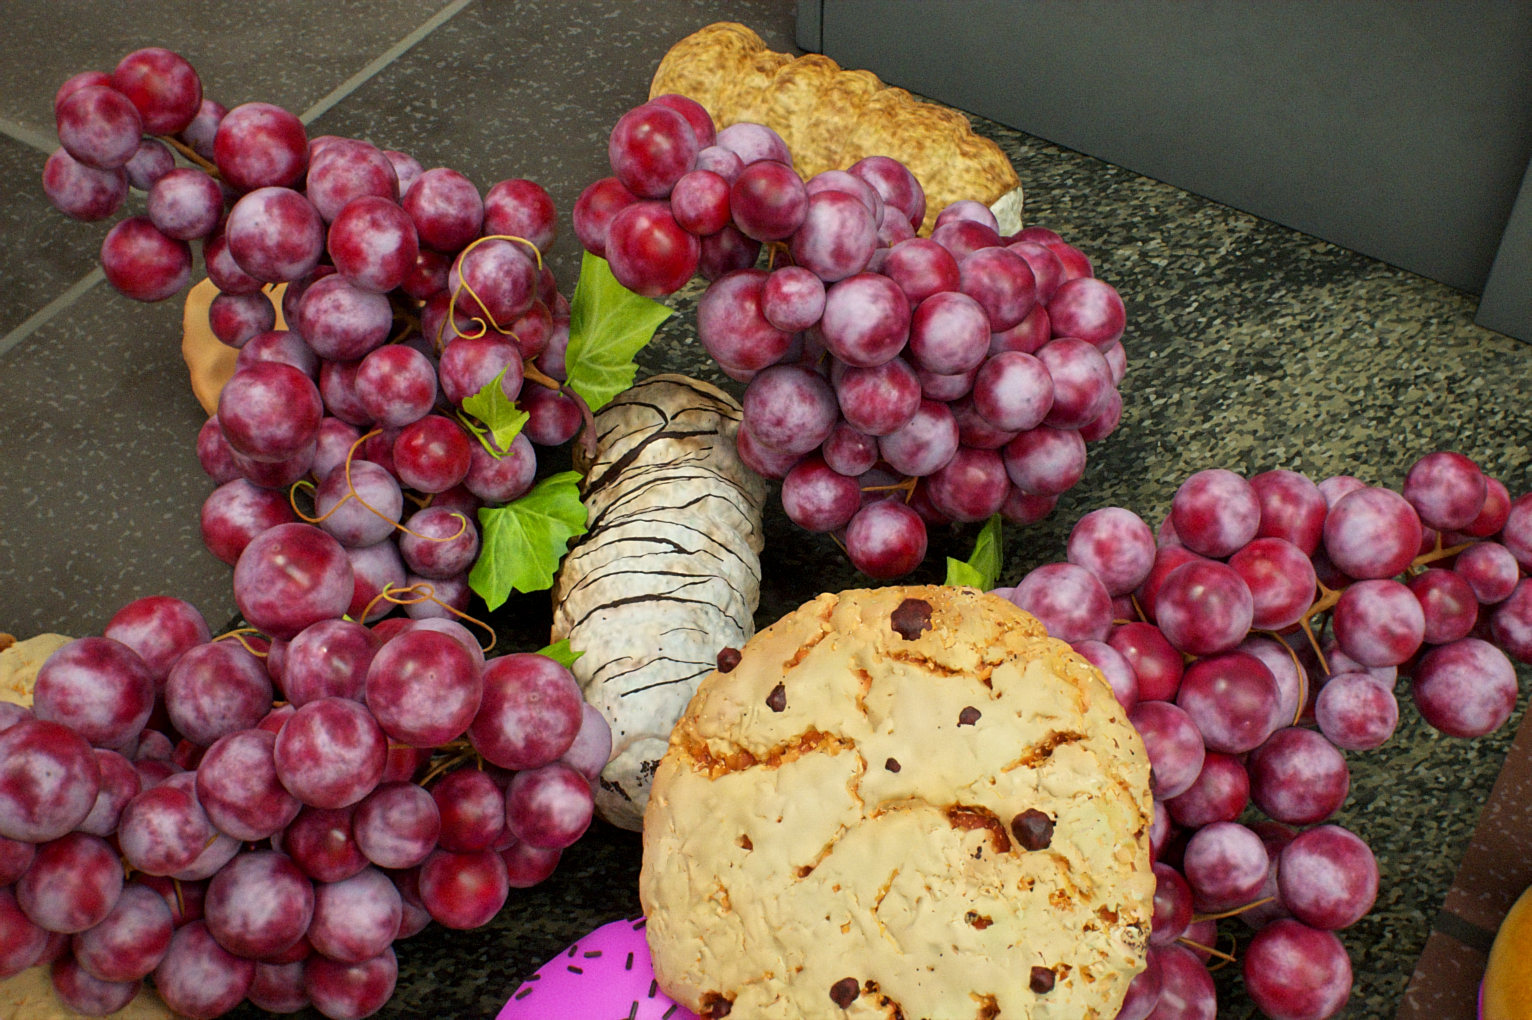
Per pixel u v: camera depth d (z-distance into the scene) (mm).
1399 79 546
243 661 381
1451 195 562
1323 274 586
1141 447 534
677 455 467
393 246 429
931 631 363
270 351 461
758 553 480
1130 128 610
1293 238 598
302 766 343
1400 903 435
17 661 458
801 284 403
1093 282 443
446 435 444
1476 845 445
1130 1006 364
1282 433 539
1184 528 389
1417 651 406
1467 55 530
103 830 350
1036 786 346
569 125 636
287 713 379
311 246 442
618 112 642
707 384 489
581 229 420
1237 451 534
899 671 361
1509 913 409
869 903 350
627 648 424
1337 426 541
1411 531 387
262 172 452
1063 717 350
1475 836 447
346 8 684
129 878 368
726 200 398
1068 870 344
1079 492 522
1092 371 430
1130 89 600
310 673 357
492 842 392
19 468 526
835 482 445
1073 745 348
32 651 461
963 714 352
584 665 426
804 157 565
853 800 356
